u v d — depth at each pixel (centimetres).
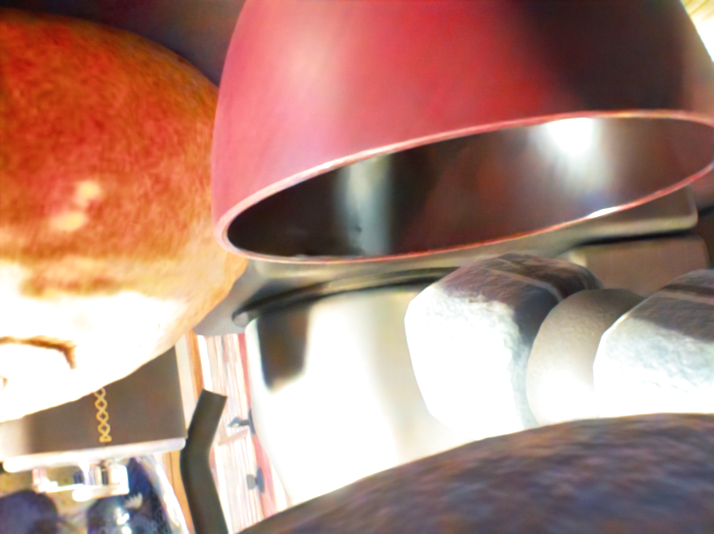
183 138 30.4
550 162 31.1
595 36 21.1
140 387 53.1
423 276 57.1
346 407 55.6
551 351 9.2
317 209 30.5
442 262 56.2
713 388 7.8
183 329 35.3
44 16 29.2
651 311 8.6
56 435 48.9
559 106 20.4
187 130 30.6
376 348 56.0
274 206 29.3
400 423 55.6
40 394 34.0
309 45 22.0
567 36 20.9
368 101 20.9
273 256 29.0
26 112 27.2
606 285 56.9
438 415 10.5
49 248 28.2
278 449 58.7
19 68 27.3
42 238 28.0
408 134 20.5
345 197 31.1
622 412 8.5
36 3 29.2
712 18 36.2
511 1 21.1
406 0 21.3
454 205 31.9
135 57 30.3
